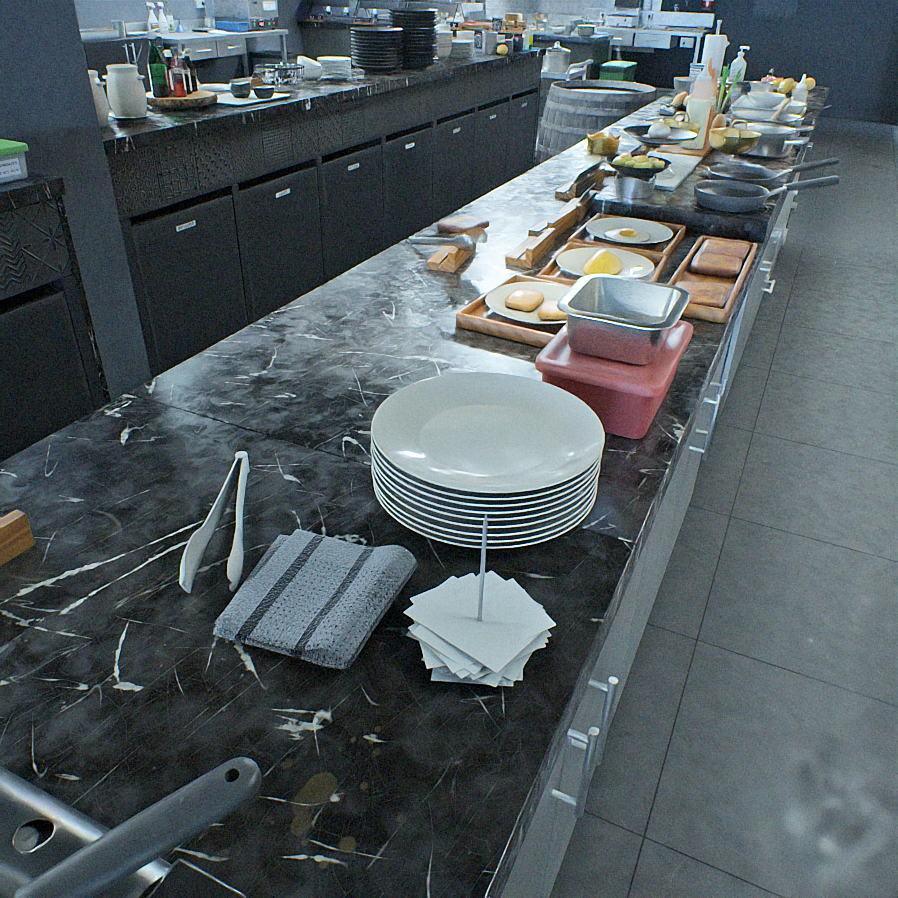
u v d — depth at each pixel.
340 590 0.745
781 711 1.822
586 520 0.885
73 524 0.858
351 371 1.197
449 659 0.670
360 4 9.326
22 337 2.046
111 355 2.666
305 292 3.679
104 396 2.348
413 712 0.652
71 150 2.328
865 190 6.331
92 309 2.544
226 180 2.996
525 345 1.294
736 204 1.834
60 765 0.601
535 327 1.340
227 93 3.289
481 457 0.845
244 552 0.824
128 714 0.643
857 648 1.999
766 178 2.097
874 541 2.381
